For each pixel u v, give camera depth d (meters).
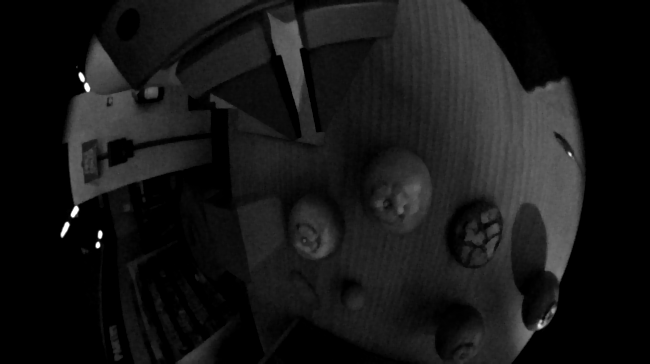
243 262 0.229
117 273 2.226
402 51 0.178
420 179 0.146
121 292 1.889
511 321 0.134
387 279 0.244
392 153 0.161
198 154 1.591
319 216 0.209
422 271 0.215
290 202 0.308
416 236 0.213
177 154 1.372
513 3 0.058
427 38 0.158
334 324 0.317
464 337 0.134
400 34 0.173
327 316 0.321
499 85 0.123
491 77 0.127
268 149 0.312
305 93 0.240
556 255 0.081
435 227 0.198
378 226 0.172
